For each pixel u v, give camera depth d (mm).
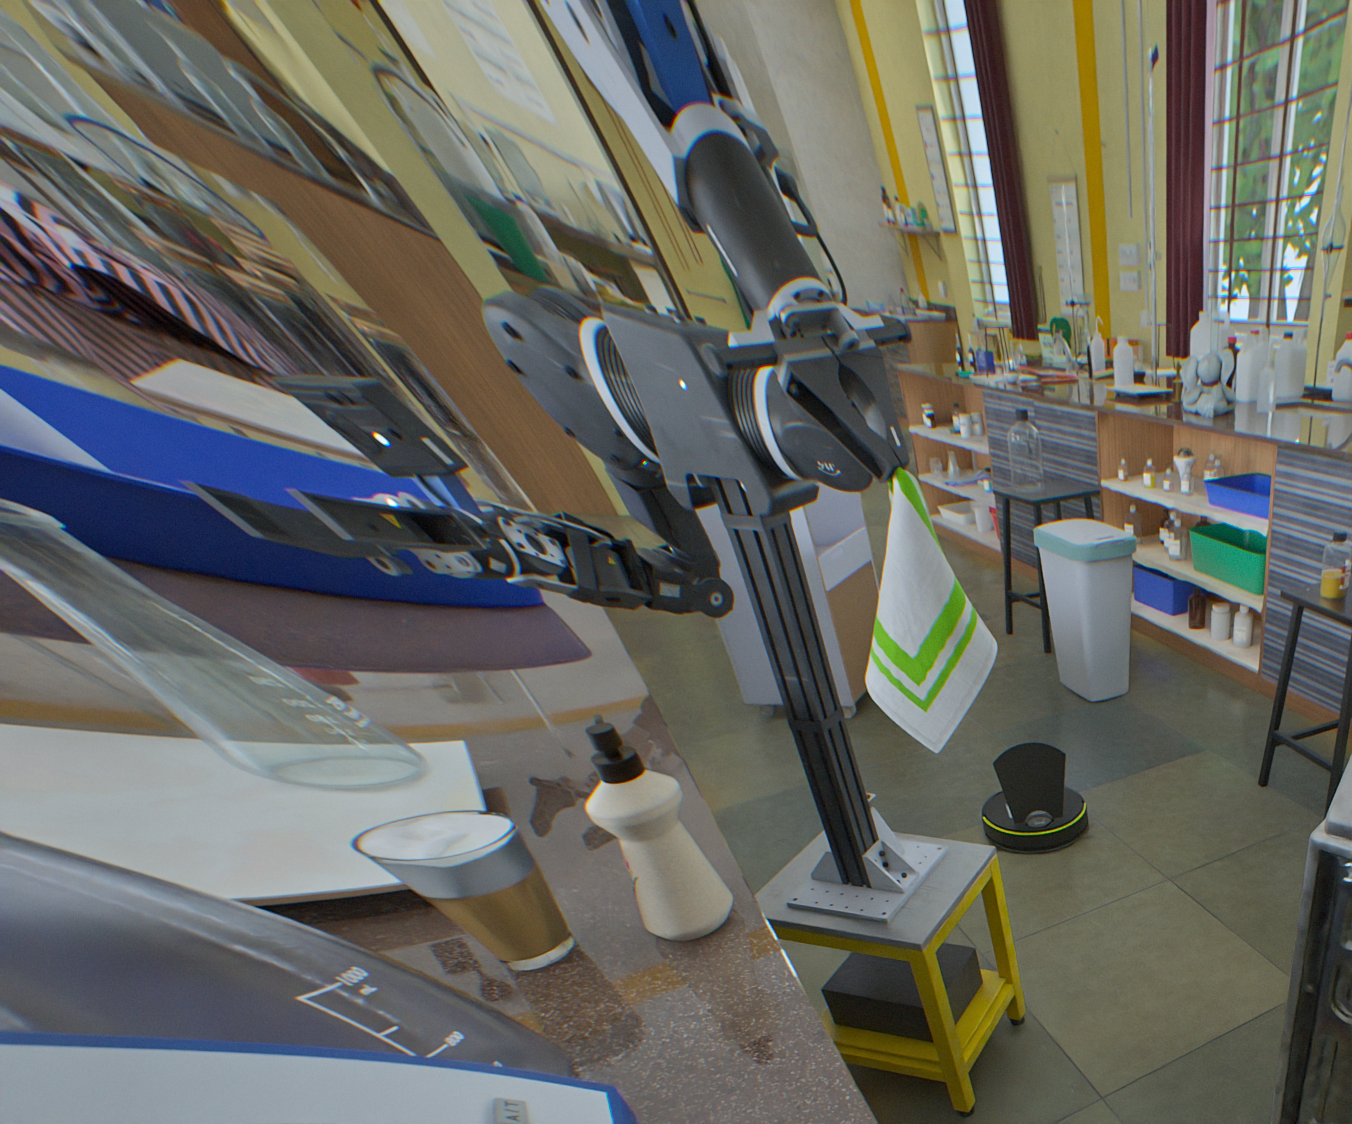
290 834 712
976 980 1709
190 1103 335
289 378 942
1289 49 4861
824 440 919
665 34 563
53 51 8395
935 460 5188
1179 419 3021
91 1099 329
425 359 5151
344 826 727
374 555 937
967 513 5371
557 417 1011
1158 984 1971
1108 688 3209
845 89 8554
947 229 8085
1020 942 2093
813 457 946
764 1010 597
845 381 629
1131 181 5959
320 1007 432
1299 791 2687
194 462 1355
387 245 5026
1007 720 3100
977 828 2512
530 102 11060
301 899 654
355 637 1121
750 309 813
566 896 707
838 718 1257
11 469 1126
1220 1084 1729
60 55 8402
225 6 6195
